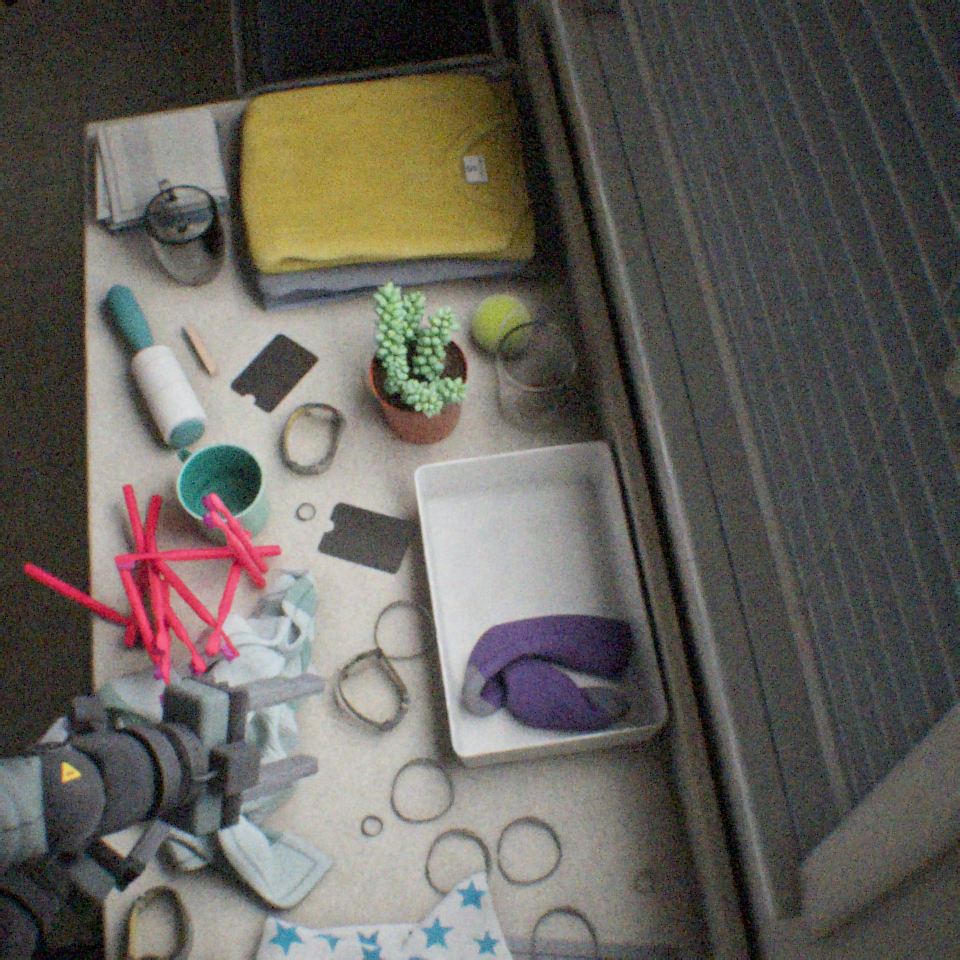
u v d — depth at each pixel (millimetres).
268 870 1275
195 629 1409
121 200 1624
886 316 730
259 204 1573
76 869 1085
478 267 1546
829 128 794
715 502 1099
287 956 1234
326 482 1480
